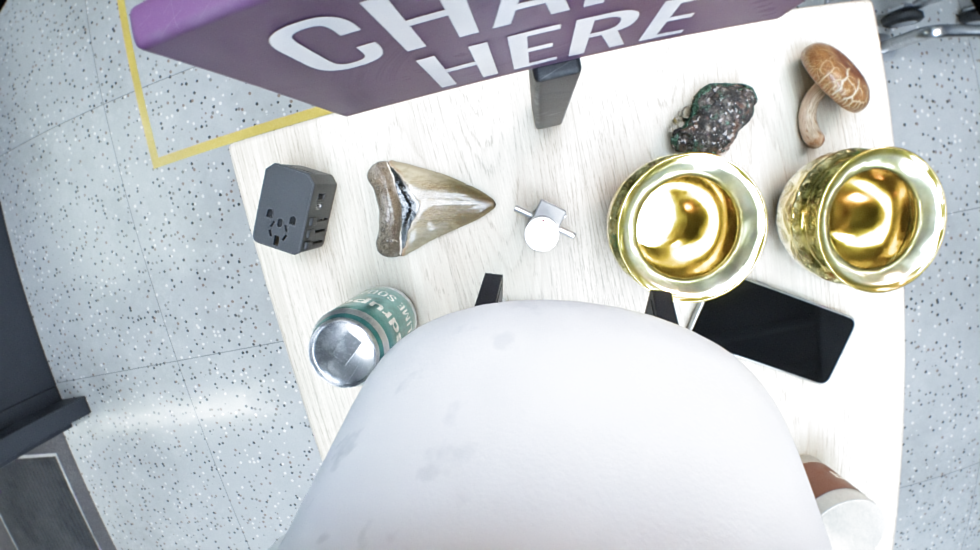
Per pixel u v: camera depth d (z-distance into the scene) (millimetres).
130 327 1596
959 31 953
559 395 57
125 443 1709
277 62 143
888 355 432
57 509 1846
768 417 64
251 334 1548
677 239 430
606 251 441
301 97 187
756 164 411
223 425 1636
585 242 441
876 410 445
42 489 1834
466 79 220
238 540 1744
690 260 415
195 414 1640
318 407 505
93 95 1433
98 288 1579
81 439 1736
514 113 423
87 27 1386
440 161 439
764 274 430
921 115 1200
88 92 1433
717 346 74
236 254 1495
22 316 1597
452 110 428
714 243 403
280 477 1656
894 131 1220
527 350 64
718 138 382
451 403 59
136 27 105
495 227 446
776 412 68
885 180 364
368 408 67
